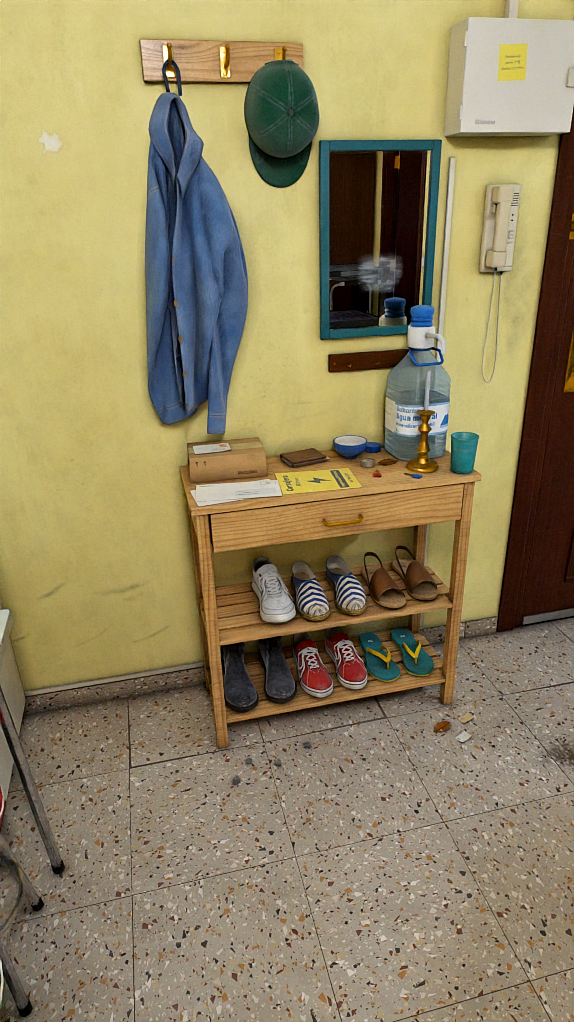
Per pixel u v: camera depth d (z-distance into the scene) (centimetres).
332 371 187.0
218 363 171.2
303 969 137.0
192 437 186.7
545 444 216.2
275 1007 130.6
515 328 196.6
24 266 159.1
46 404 173.5
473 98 158.9
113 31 144.5
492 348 197.5
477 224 181.0
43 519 186.2
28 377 169.7
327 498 167.1
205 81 151.0
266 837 166.4
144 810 175.0
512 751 190.5
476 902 149.2
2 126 146.8
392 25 156.7
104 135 152.0
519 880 153.9
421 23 157.9
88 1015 130.2
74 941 143.6
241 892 153.0
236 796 178.4
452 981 134.1
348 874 156.4
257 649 222.6
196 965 138.3
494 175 176.7
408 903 149.4
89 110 149.4
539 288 193.1
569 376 207.7
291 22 151.6
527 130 164.9
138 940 143.4
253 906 149.8
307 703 196.2
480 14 160.1
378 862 159.1
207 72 150.2
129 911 149.5
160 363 172.6
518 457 215.8
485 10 160.0
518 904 148.6
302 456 186.9
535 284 192.3
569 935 141.9
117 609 203.6
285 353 183.1
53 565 192.6
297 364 185.2
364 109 162.7
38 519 185.8
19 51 142.1
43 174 152.3
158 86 150.6
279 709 194.2
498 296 191.1
